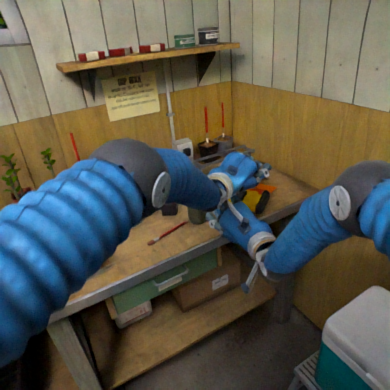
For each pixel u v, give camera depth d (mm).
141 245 1046
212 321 1503
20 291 213
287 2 1186
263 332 1671
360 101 1056
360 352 860
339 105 1136
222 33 1531
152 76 1432
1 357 207
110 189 305
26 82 1185
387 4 893
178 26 1405
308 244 563
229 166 906
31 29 1125
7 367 1350
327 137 1231
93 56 1149
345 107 1116
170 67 1466
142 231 1117
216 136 1768
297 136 1372
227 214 938
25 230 237
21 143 1266
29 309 219
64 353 983
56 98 1267
